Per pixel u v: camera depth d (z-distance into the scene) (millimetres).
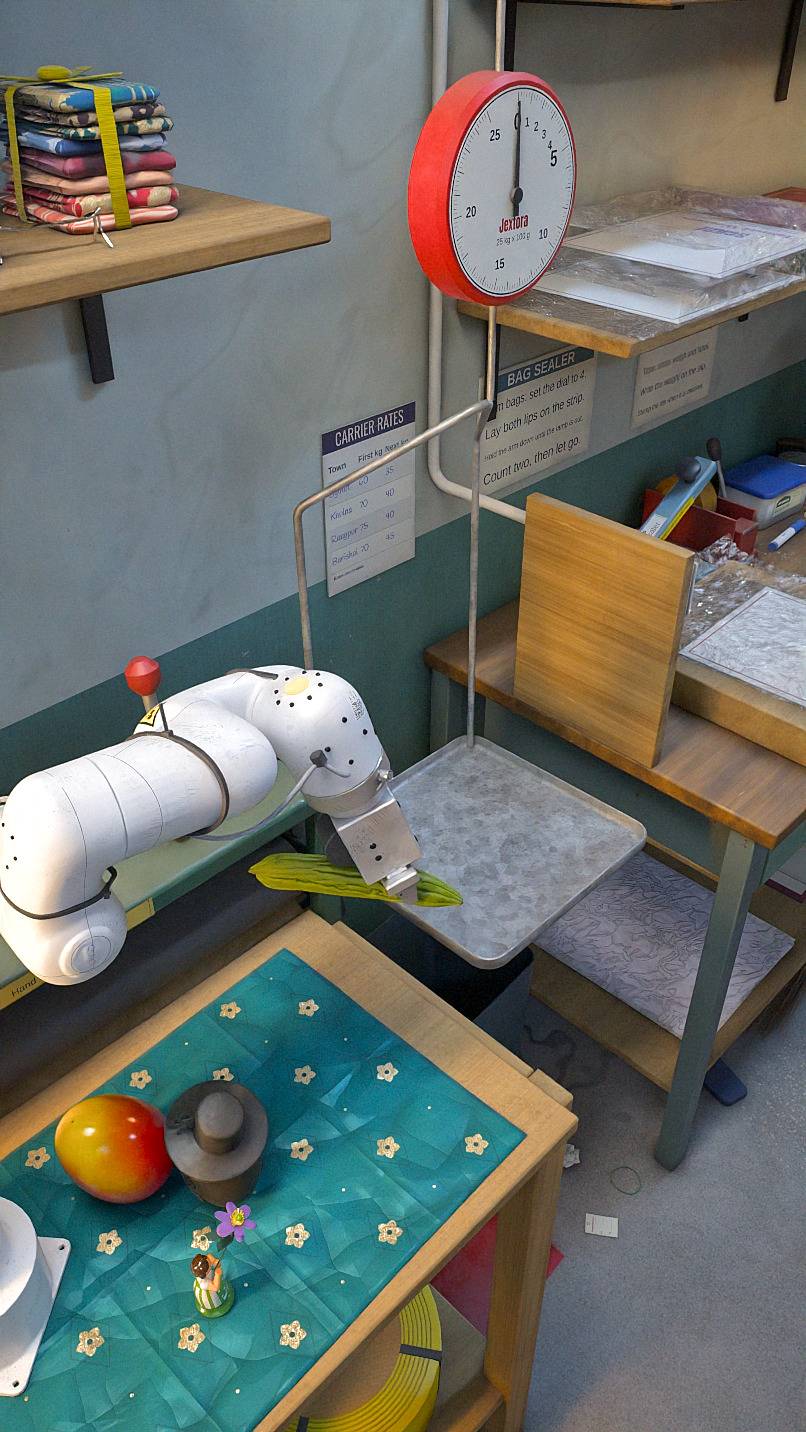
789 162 2031
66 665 1327
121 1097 996
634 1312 1769
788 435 2515
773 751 1603
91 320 1151
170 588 1394
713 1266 1830
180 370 1269
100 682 1376
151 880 1092
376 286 1431
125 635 1373
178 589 1404
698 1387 1677
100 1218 1004
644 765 1578
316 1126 1082
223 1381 891
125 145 889
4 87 891
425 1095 1110
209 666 1500
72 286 806
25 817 719
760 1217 1900
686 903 2219
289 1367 900
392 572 1698
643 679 1509
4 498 1177
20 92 876
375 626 1723
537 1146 1065
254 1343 915
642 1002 2014
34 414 1162
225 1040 1165
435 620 1831
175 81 1120
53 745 1364
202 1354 908
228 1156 965
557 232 1084
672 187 1803
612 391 1925
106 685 1385
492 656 1814
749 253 1471
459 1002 2144
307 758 852
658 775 1565
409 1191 1026
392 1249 981
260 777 806
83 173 872
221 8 1122
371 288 1426
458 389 1631
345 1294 948
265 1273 963
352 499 1562
